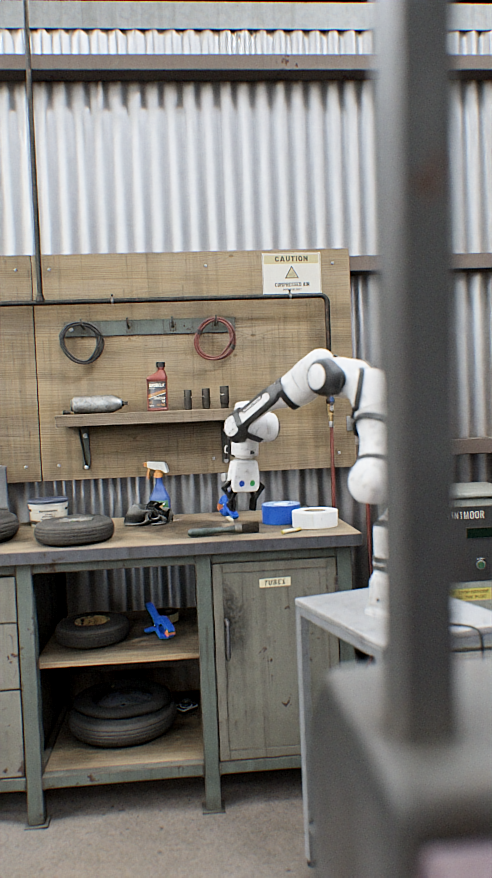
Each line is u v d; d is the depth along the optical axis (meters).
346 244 3.112
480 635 1.670
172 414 2.712
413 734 0.592
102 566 2.286
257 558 2.329
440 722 0.593
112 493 3.063
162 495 2.817
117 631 2.484
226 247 3.074
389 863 0.539
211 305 2.941
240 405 2.345
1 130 2.979
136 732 2.454
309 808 2.026
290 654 2.352
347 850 0.685
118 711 2.477
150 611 2.574
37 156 2.994
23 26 2.955
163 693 2.612
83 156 2.997
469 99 3.142
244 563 2.327
